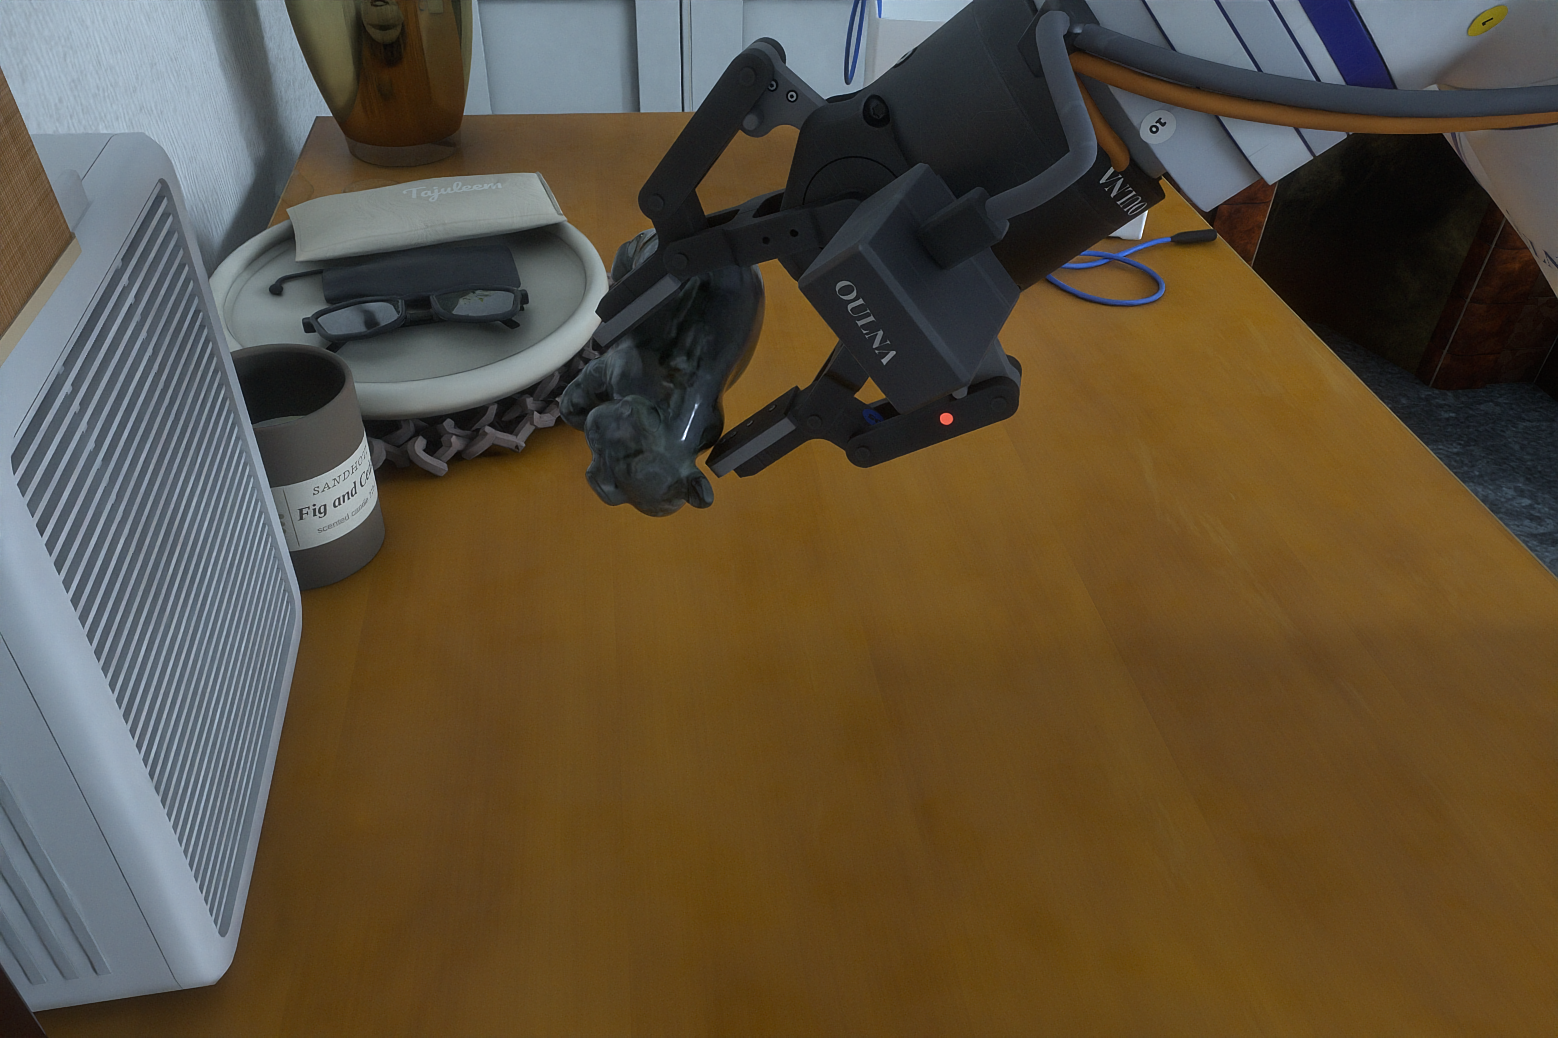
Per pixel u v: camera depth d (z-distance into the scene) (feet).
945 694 1.982
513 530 2.286
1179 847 1.757
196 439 1.604
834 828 1.765
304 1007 1.531
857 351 0.927
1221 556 2.284
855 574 2.213
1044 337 2.925
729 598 2.152
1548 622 2.165
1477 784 1.869
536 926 1.626
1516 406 7.261
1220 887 1.707
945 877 1.704
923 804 1.804
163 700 1.423
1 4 2.184
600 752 1.865
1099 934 1.641
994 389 1.224
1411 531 2.360
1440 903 1.700
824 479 2.443
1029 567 2.243
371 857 1.706
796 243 1.171
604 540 2.270
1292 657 2.075
